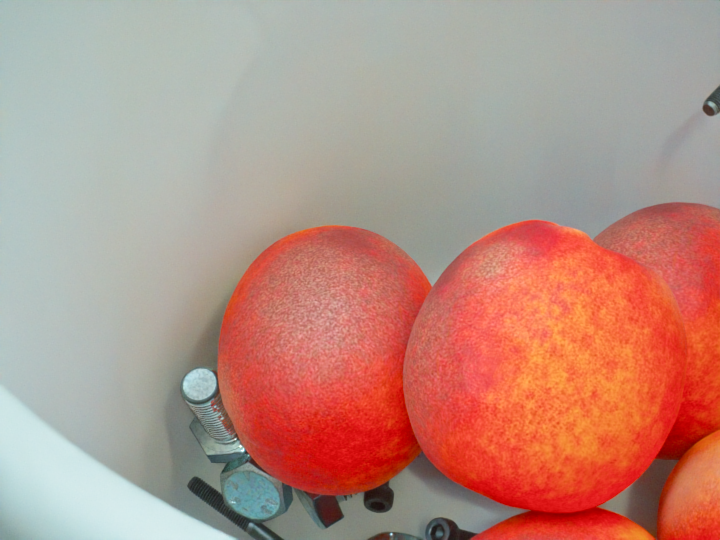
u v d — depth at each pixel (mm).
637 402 461
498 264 468
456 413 463
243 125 505
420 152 550
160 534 247
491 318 461
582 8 514
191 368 541
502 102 541
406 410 499
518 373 456
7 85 406
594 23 518
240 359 501
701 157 545
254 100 502
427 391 470
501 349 459
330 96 519
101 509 249
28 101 417
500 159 559
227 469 538
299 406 491
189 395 520
